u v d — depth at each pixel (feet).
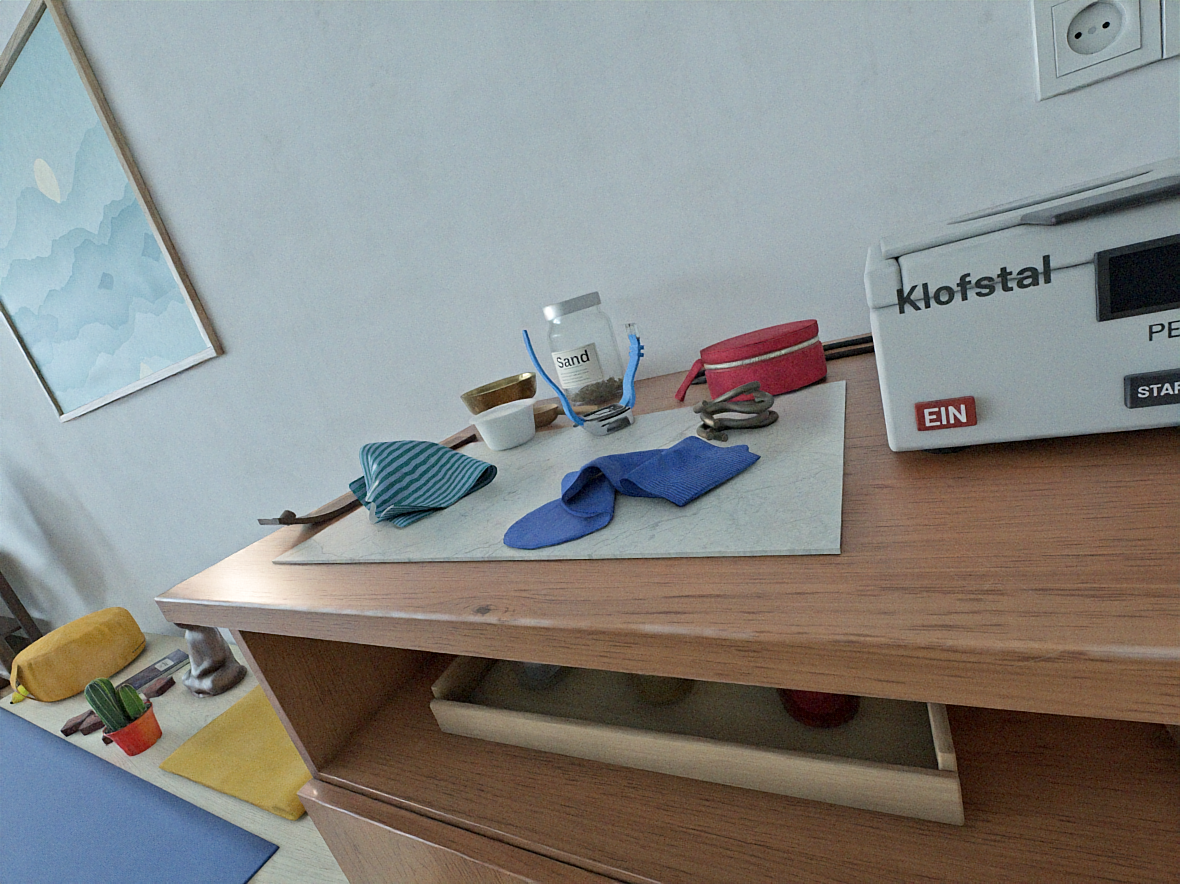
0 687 7.921
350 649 1.746
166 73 3.007
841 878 0.944
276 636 1.547
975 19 1.525
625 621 0.675
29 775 4.227
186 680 4.746
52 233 4.154
